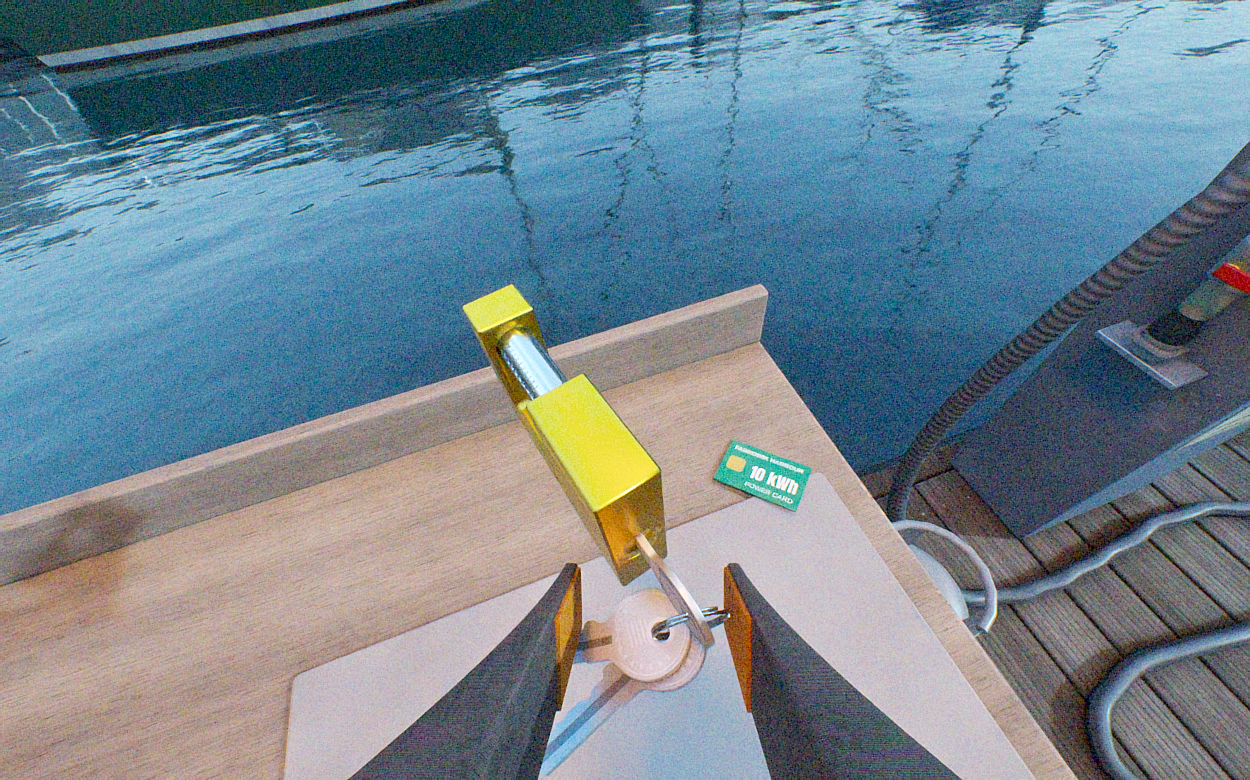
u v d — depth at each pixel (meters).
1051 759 0.322
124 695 0.399
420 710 0.369
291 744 0.362
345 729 0.365
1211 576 1.130
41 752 0.378
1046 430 1.044
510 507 0.474
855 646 0.369
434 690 0.376
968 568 1.189
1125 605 1.108
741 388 0.540
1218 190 0.503
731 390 0.540
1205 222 0.516
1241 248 0.627
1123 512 1.240
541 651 0.091
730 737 0.341
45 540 0.443
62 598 0.457
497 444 0.523
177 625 0.431
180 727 0.380
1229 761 0.929
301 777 0.349
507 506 0.475
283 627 0.421
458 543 0.456
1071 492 1.034
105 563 0.476
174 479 0.440
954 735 0.330
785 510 0.442
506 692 0.075
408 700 0.374
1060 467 1.040
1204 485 1.264
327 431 0.458
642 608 0.134
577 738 0.121
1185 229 0.526
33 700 0.403
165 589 0.453
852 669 0.360
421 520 0.474
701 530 0.437
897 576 0.402
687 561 0.421
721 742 0.340
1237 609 1.084
